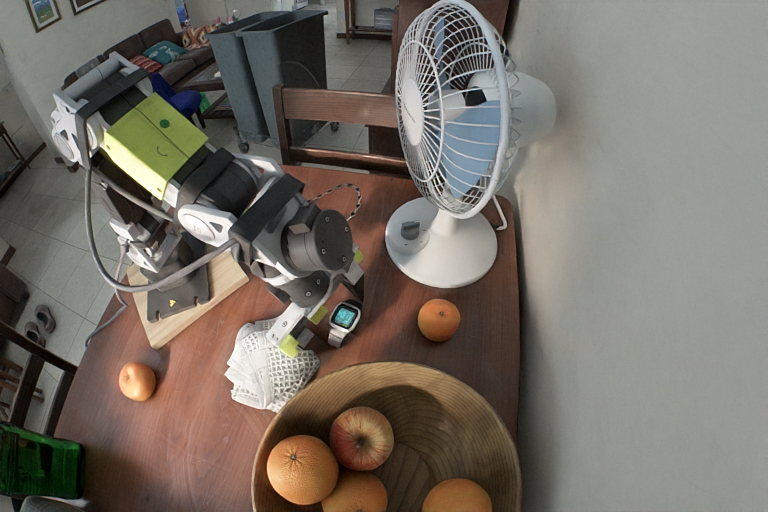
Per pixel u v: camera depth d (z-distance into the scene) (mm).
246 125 1714
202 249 500
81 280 1282
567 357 331
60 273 1294
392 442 296
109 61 171
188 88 1825
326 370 417
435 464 331
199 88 1863
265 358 377
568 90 411
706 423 113
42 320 1077
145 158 197
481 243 531
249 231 222
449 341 449
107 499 249
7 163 1817
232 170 251
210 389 385
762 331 89
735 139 116
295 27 1236
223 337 435
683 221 174
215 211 221
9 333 316
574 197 382
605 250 290
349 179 654
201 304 444
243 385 367
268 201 246
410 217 558
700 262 152
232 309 464
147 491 277
